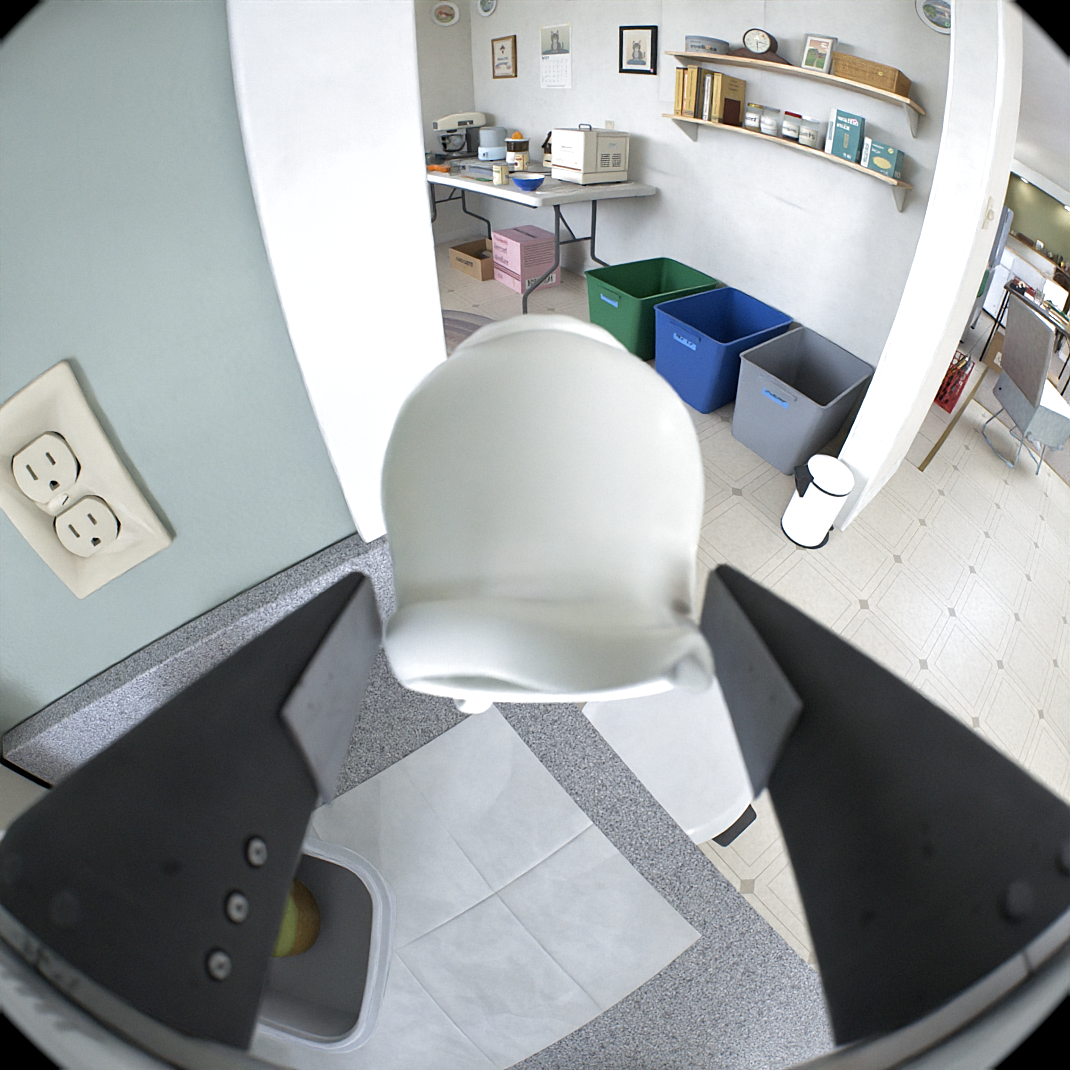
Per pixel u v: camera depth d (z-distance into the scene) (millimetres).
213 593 254
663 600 89
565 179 2087
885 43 771
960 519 1609
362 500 265
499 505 92
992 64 338
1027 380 1537
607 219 2562
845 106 1116
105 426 160
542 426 93
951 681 1164
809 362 1918
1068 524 1564
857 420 1347
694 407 2028
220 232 146
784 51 1130
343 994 188
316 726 67
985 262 1043
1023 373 1559
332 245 168
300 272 168
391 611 331
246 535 246
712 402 1961
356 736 308
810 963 717
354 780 287
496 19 2104
